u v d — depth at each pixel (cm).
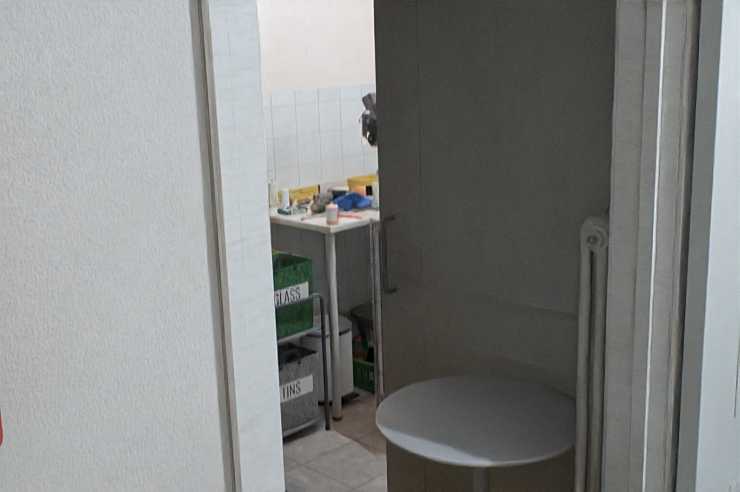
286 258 376.5
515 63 230.7
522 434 211.8
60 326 82.6
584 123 219.9
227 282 93.3
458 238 254.8
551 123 226.4
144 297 88.4
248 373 96.9
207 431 96.1
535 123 229.8
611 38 210.8
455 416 222.5
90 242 83.5
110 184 84.1
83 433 85.8
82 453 86.1
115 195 84.6
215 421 96.7
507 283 245.5
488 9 233.4
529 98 229.6
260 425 99.6
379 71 264.2
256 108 93.0
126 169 85.0
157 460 92.2
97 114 82.2
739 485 180.3
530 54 227.0
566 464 242.8
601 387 192.5
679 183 161.3
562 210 228.9
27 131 77.9
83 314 84.1
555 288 234.8
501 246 244.6
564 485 244.6
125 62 83.4
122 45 82.9
